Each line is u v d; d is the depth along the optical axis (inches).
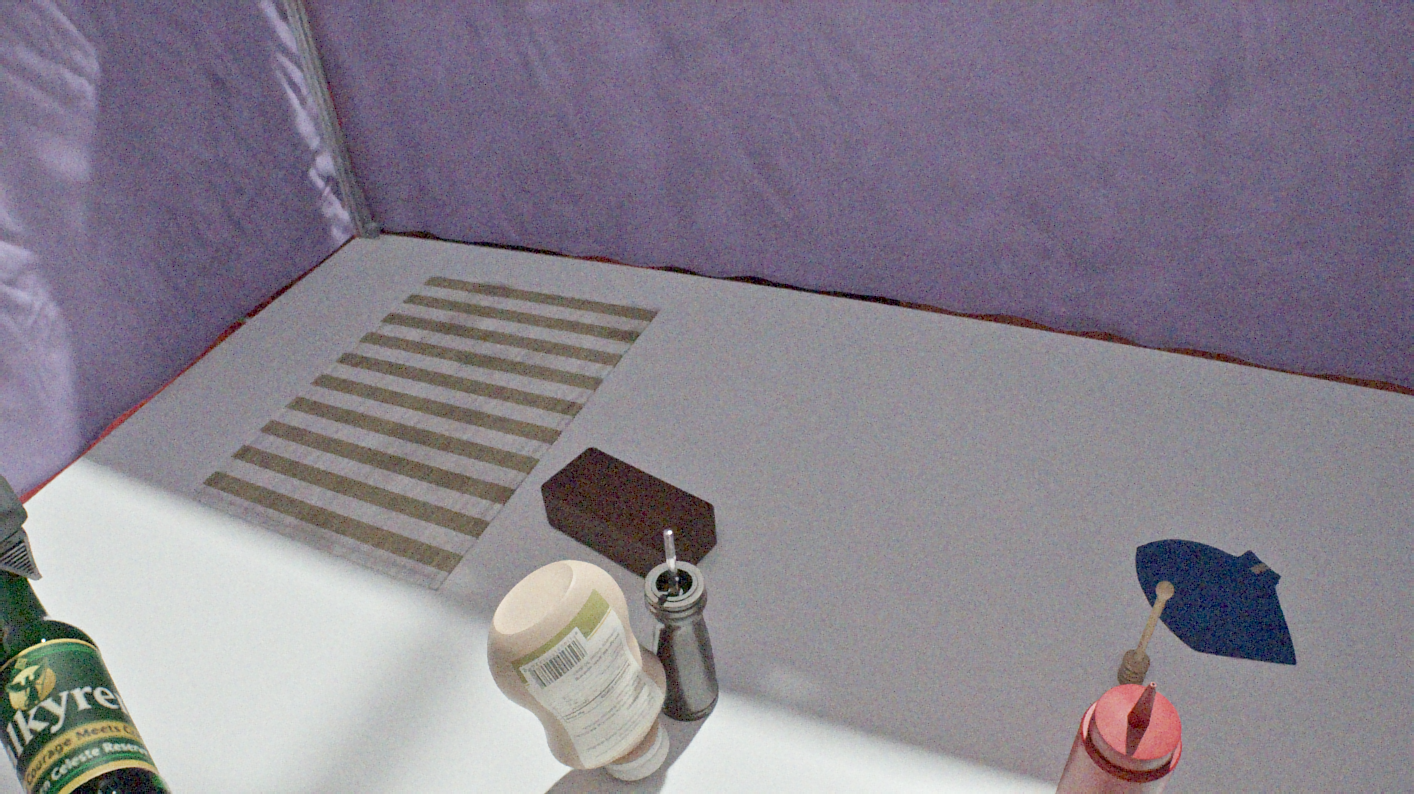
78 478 39.07
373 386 41.93
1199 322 37.11
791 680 27.55
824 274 43.94
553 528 33.76
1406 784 21.93
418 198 52.98
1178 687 25.46
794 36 37.35
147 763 16.12
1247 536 29.54
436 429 38.89
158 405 43.02
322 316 47.87
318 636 30.65
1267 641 25.84
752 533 32.55
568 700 22.23
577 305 45.47
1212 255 35.18
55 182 37.13
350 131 51.77
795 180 41.52
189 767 26.75
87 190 38.58
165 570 33.85
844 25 36.31
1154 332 37.93
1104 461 33.28
